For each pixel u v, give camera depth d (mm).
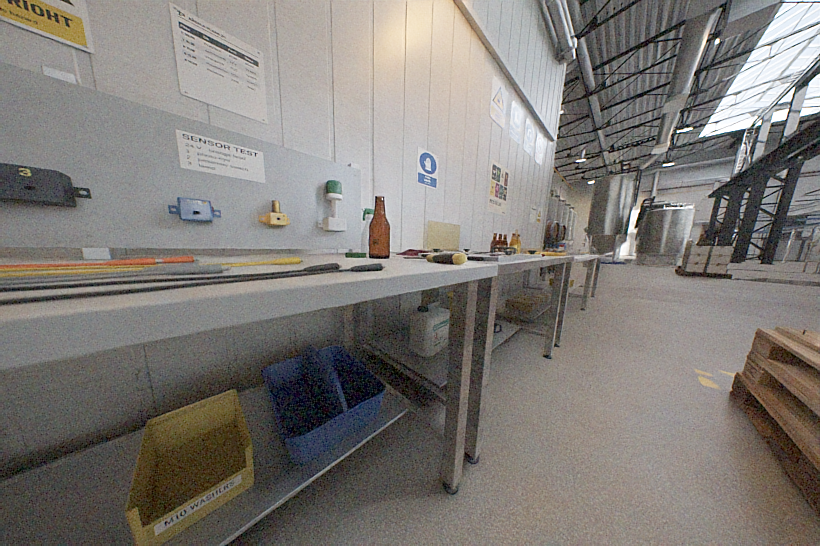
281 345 882
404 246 1291
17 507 382
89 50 499
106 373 581
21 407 502
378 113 1048
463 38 1406
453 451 521
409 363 875
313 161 629
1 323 97
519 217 2522
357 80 953
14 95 324
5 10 430
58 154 355
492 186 1950
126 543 339
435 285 319
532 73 2236
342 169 693
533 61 2215
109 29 515
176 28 582
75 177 368
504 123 1945
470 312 470
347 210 724
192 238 476
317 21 815
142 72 556
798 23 9156
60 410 539
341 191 656
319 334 990
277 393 682
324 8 825
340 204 704
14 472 509
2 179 305
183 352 681
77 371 549
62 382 536
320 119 869
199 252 676
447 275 338
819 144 9575
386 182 1136
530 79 2215
